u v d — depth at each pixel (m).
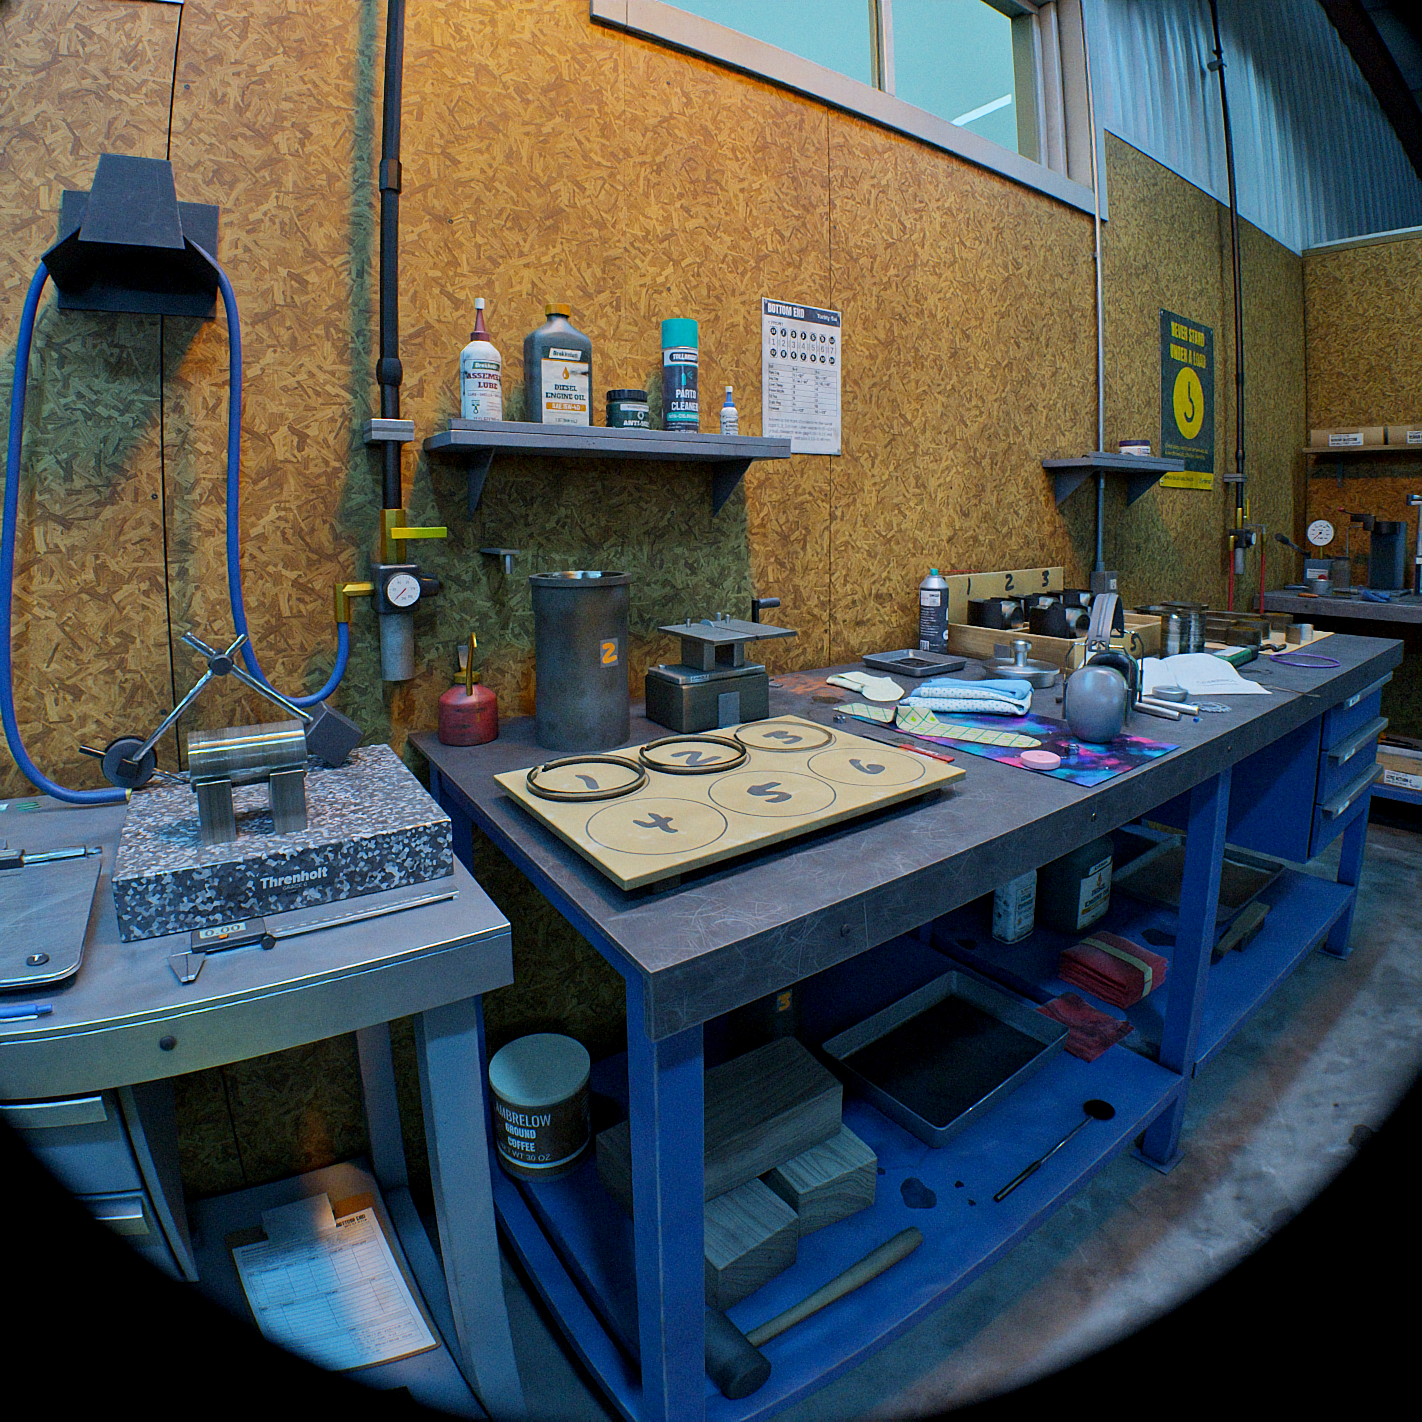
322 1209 0.999
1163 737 1.113
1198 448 2.656
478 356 1.131
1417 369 2.937
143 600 0.986
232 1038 0.540
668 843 0.720
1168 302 2.505
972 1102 1.238
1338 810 1.557
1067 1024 1.426
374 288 1.135
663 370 1.343
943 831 0.809
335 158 1.090
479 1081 0.695
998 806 0.873
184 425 1.004
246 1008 0.546
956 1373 0.898
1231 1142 1.296
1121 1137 1.124
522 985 1.317
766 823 0.765
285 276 1.064
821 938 0.656
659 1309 0.634
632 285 1.376
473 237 1.214
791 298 1.581
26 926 0.567
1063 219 2.128
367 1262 0.926
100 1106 0.487
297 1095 1.107
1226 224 2.787
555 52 1.270
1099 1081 1.264
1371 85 4.426
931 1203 1.030
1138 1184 1.237
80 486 0.938
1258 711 1.230
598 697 1.098
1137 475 2.343
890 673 1.609
